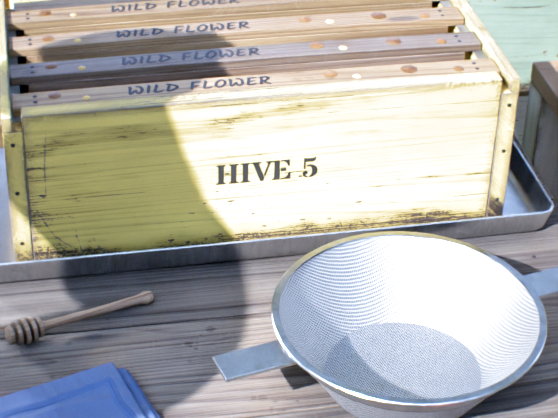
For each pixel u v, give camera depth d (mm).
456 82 1354
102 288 1350
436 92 1355
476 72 1371
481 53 1439
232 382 1244
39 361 1258
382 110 1354
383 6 1528
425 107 1362
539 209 1463
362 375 1250
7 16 1463
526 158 1566
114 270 1364
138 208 1362
